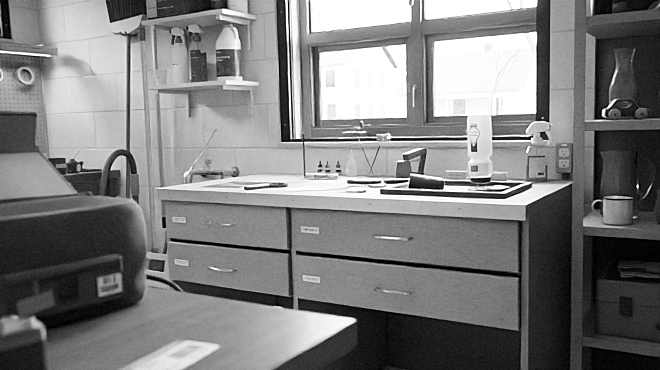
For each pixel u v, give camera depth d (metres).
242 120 3.024
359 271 1.972
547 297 1.910
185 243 2.360
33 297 0.706
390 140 2.639
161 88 2.957
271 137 2.945
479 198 1.819
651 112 2.101
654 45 2.076
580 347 1.936
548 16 2.261
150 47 3.293
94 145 3.605
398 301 1.911
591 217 2.048
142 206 3.450
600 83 2.173
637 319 1.885
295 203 2.052
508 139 2.381
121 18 3.299
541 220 1.817
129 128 3.311
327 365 0.733
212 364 0.618
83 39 3.561
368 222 1.937
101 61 3.501
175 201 2.359
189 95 3.181
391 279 1.915
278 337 0.691
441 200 1.798
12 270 0.700
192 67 2.887
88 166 3.652
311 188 2.181
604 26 1.850
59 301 0.730
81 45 3.575
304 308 2.167
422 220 1.842
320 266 2.047
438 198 1.845
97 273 0.765
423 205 1.816
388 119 2.866
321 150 2.808
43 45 3.565
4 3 3.585
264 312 0.783
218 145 3.119
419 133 2.762
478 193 1.826
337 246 2.005
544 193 1.892
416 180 1.966
